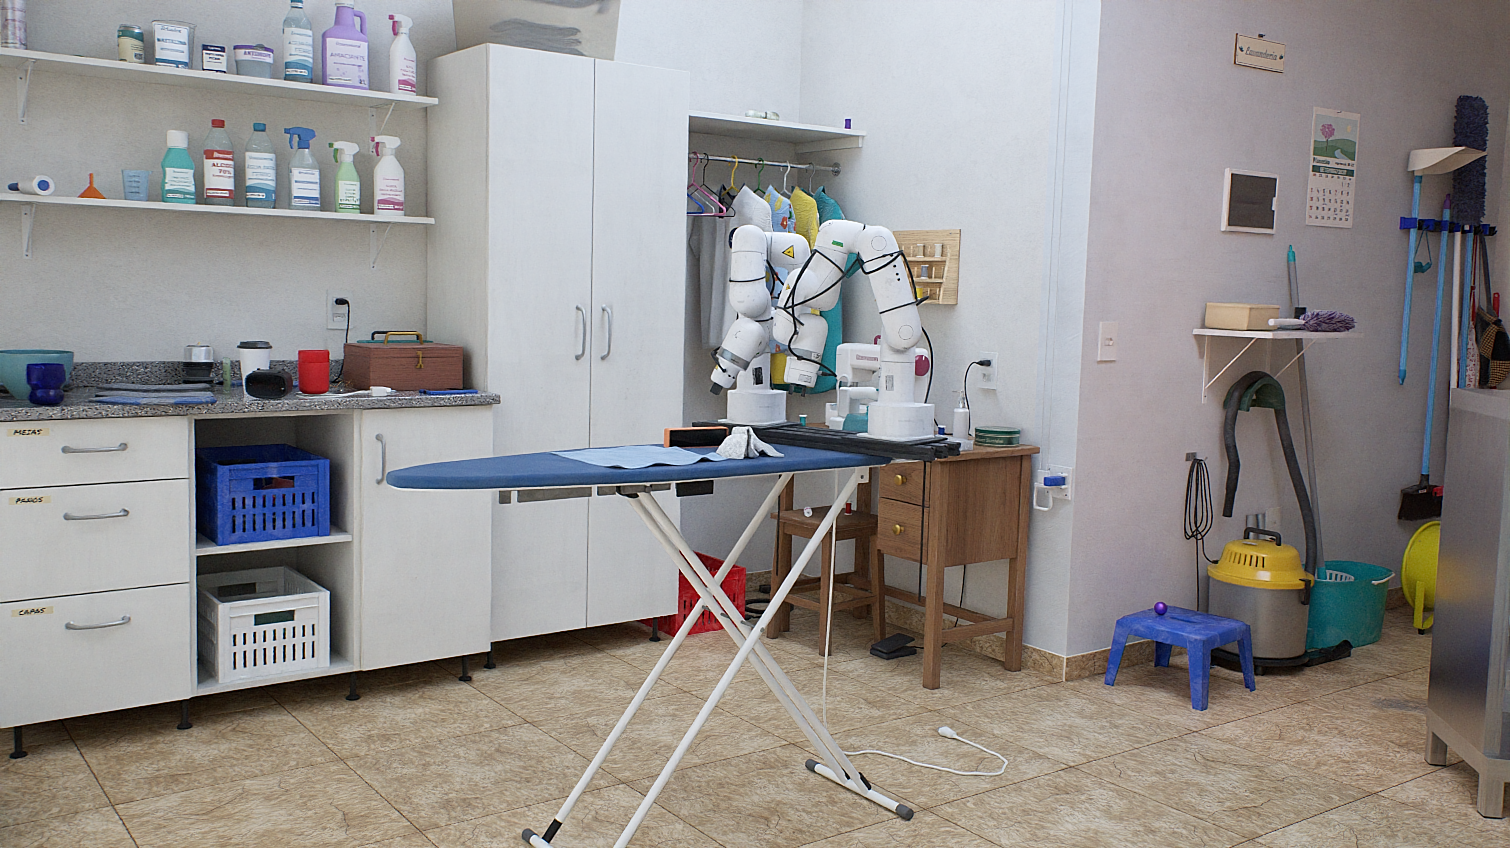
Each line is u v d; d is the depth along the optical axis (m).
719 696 2.841
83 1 3.763
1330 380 5.021
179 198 3.825
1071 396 4.206
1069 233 4.190
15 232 3.718
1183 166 4.377
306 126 4.153
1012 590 4.333
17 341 3.746
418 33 4.335
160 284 3.948
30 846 2.880
